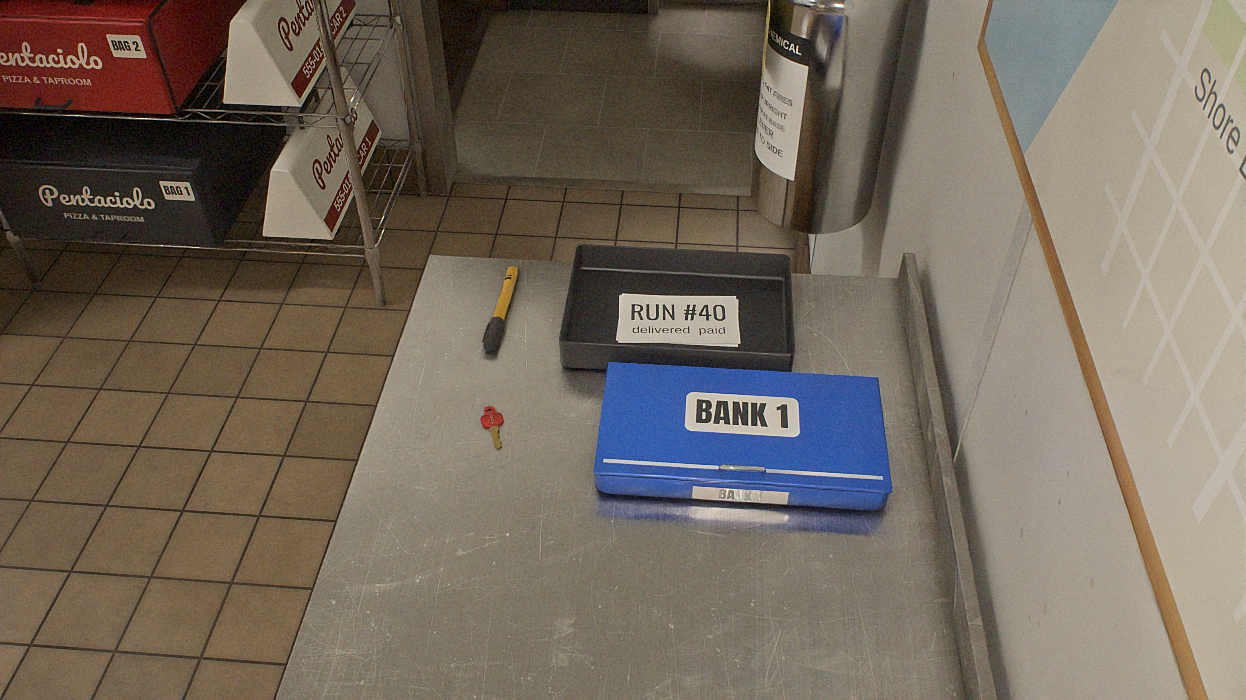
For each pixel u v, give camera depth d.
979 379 0.980
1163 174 0.591
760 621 0.928
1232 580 0.493
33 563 2.049
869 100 1.384
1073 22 0.750
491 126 3.184
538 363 1.162
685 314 1.211
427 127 2.792
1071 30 0.753
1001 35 0.932
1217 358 0.519
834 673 0.891
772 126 1.446
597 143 3.116
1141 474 0.598
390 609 0.937
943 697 0.875
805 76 1.361
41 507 2.147
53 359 2.460
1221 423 0.511
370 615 0.933
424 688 0.882
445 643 0.913
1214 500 0.514
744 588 0.952
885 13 1.302
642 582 0.957
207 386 2.395
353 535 0.996
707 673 0.892
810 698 0.875
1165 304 0.579
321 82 2.617
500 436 1.085
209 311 2.580
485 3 3.714
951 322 1.105
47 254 2.743
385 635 0.919
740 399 1.074
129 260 2.724
